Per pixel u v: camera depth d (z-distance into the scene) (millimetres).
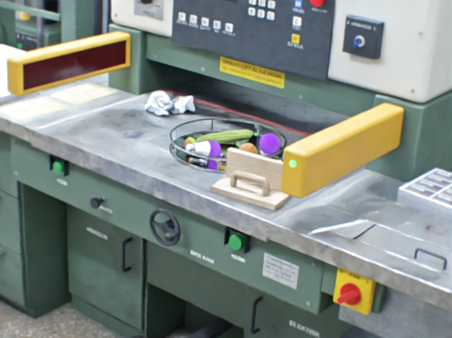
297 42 2539
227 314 2791
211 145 2479
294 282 2214
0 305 3325
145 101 2998
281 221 2171
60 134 2651
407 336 2069
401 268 1971
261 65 2712
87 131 2689
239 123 2840
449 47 2385
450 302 1888
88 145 2578
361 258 2013
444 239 2124
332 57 2495
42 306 3265
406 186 2330
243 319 2751
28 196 3033
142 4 2912
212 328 3027
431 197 2269
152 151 2563
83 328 3221
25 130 2708
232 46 2704
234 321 2780
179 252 2459
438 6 2251
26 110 2842
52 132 2664
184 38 2822
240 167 2340
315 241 2087
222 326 3043
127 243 2982
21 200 3024
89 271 3170
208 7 2720
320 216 2211
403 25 2317
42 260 3187
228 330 3131
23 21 5469
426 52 2301
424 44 2295
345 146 2156
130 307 3075
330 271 2129
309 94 2627
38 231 3126
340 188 2387
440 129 2507
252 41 2648
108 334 3196
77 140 2611
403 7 2301
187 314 3249
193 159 2480
